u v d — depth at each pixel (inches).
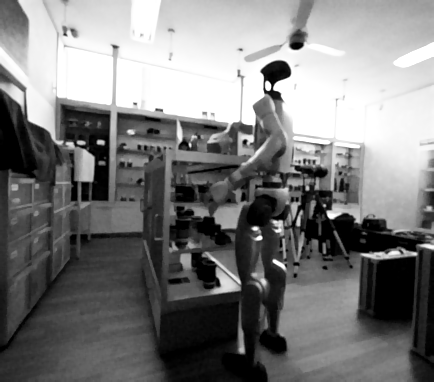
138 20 102.57
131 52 126.24
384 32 102.87
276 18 96.82
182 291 44.50
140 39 115.20
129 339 44.34
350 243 109.47
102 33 110.93
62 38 116.04
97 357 39.52
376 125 182.96
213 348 42.75
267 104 33.29
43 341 42.92
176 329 41.27
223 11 94.04
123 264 84.53
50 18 101.49
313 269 86.76
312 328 50.02
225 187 34.56
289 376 37.04
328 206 145.35
